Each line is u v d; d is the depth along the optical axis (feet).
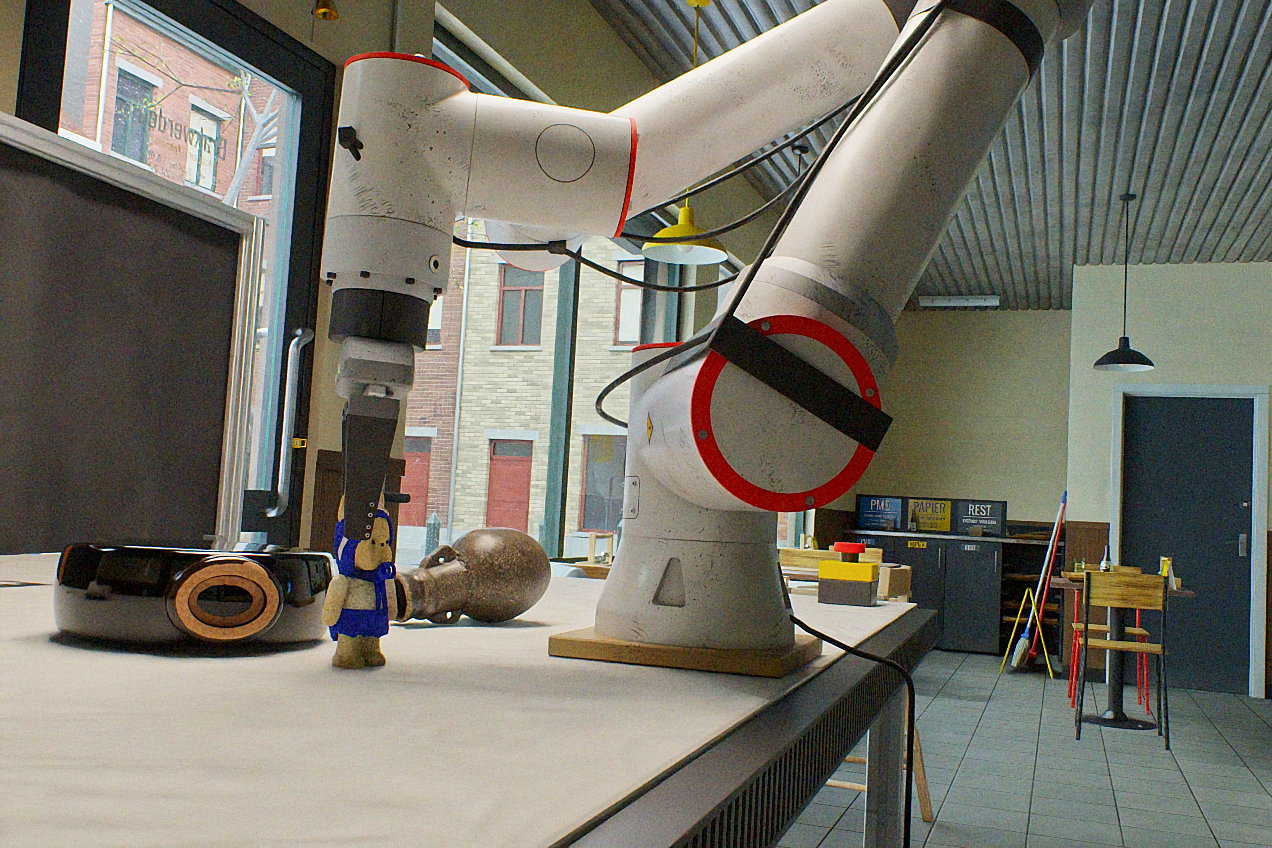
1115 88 16.299
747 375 2.201
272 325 9.214
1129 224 23.289
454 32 11.732
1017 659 27.774
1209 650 25.666
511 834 1.197
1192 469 26.112
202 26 8.231
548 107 2.408
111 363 5.617
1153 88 16.222
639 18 14.984
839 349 2.239
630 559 2.711
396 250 2.280
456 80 2.373
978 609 30.773
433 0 10.971
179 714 1.730
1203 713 22.330
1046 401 32.429
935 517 33.123
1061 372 32.361
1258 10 13.686
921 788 12.900
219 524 6.308
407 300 2.321
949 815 13.249
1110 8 13.968
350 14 9.722
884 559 31.737
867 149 2.375
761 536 2.706
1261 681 24.999
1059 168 20.081
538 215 2.420
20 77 6.810
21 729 1.566
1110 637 20.745
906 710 12.908
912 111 2.370
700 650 2.533
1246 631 25.450
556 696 2.088
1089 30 14.524
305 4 9.151
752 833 1.608
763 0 14.227
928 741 17.778
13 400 5.079
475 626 3.196
